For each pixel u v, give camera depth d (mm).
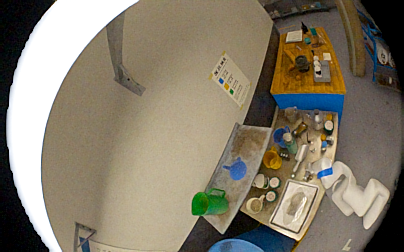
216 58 611
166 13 410
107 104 354
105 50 306
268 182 800
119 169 397
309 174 613
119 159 397
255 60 821
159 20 403
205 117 610
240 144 670
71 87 249
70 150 267
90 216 289
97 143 341
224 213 521
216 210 471
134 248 404
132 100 410
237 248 559
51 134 202
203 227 693
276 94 924
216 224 512
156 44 425
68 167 255
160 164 500
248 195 880
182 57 503
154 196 489
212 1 541
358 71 734
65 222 171
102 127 351
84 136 307
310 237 689
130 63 381
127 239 389
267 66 934
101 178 349
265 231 734
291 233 461
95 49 278
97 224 304
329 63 545
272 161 877
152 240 477
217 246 656
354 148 758
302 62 660
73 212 231
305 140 739
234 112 725
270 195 695
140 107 432
